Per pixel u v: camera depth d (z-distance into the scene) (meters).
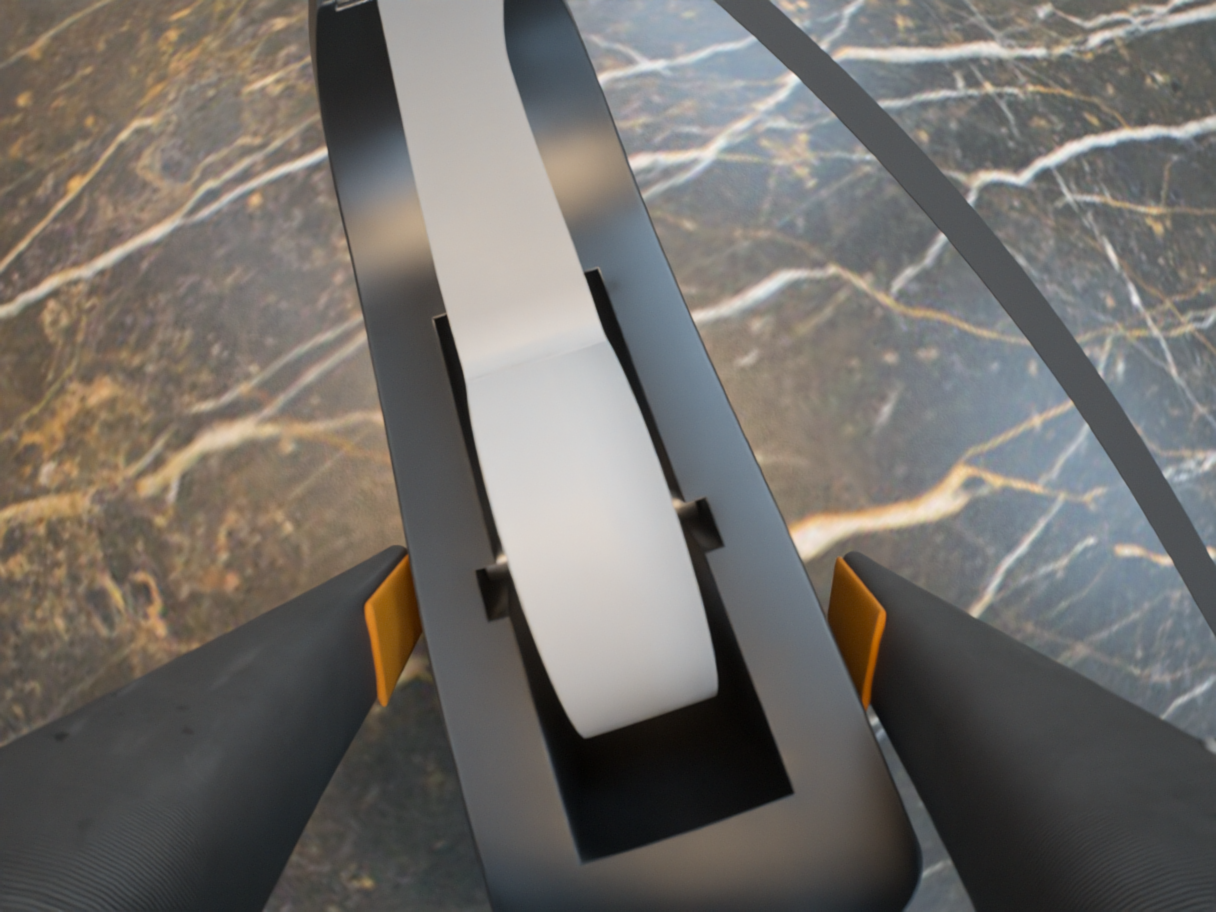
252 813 0.052
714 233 0.156
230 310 0.149
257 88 0.155
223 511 0.145
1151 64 0.170
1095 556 0.153
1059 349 0.157
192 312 0.149
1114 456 0.155
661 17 0.161
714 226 0.156
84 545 0.142
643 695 0.080
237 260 0.150
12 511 0.141
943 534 0.151
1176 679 0.151
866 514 0.151
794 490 0.151
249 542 0.144
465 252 0.087
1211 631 0.152
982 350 0.156
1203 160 0.167
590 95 0.106
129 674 0.140
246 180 0.152
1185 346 0.160
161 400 0.146
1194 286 0.162
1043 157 0.163
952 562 0.151
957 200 0.160
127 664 0.140
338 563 0.145
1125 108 0.167
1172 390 0.158
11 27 0.154
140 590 0.142
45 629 0.139
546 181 0.087
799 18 0.163
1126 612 0.152
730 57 0.161
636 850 0.075
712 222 0.156
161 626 0.141
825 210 0.158
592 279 0.111
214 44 0.156
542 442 0.076
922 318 0.156
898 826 0.072
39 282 0.147
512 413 0.078
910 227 0.158
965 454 0.153
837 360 0.154
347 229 0.106
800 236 0.157
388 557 0.098
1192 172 0.166
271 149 0.153
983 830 0.053
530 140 0.087
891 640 0.081
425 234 0.107
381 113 0.100
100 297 0.148
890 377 0.154
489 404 0.080
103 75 0.154
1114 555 0.153
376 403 0.149
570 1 0.161
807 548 0.150
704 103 0.159
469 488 0.096
